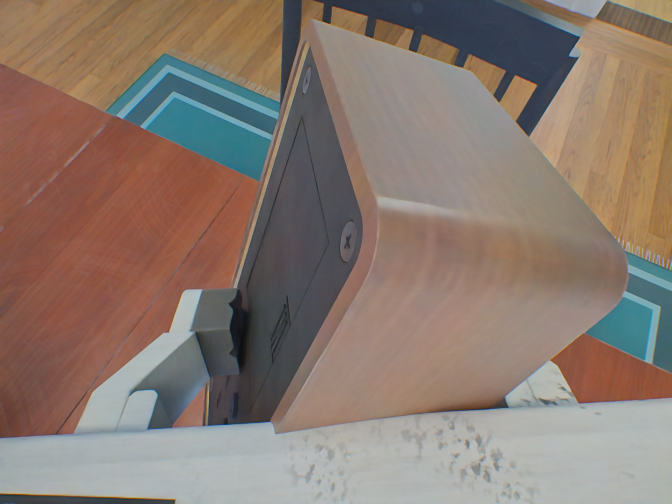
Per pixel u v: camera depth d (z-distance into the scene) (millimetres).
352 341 57
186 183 527
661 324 1297
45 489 67
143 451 72
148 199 514
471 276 52
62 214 498
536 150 78
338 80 69
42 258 473
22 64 1588
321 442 72
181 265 480
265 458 70
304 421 72
